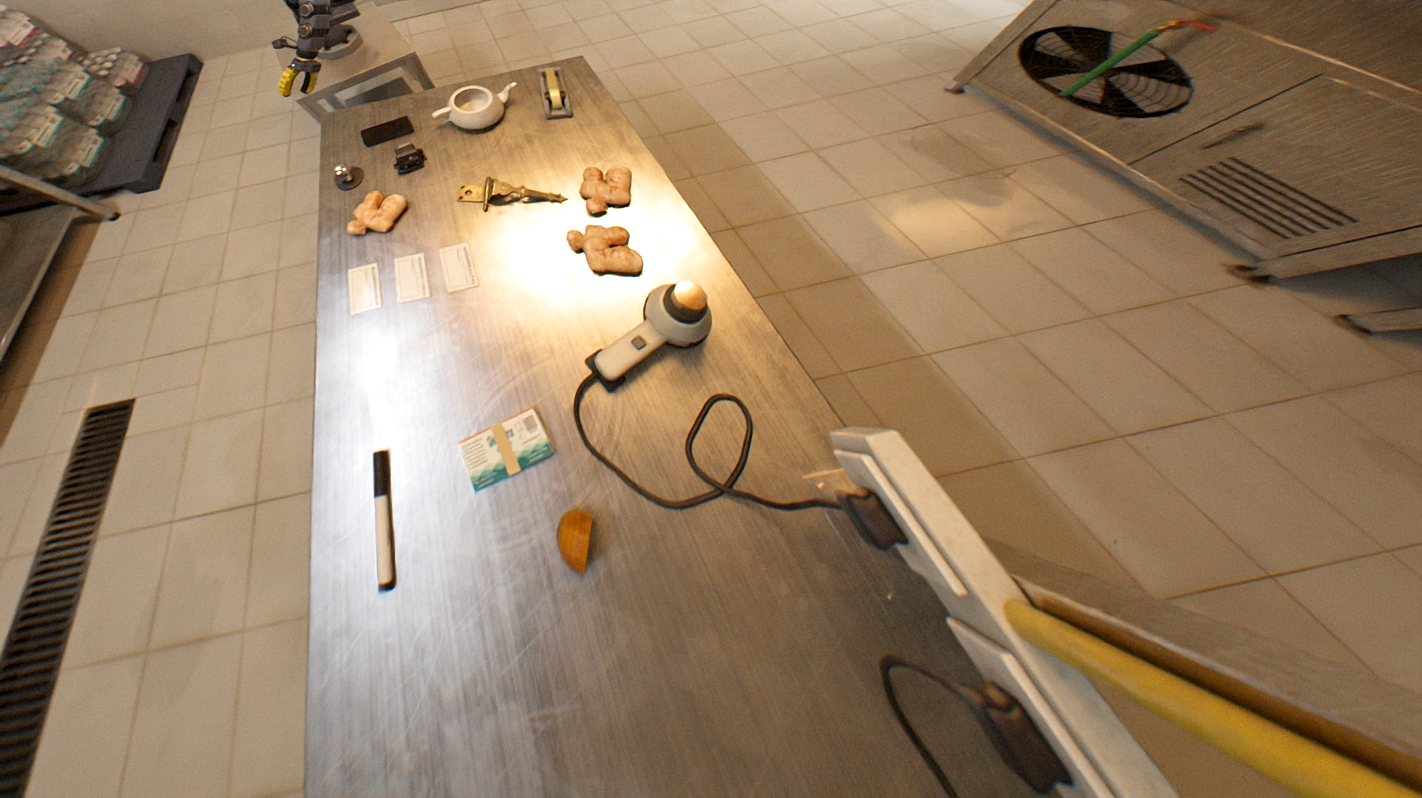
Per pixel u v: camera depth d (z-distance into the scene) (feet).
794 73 6.189
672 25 7.358
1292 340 3.443
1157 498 2.998
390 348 2.486
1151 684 0.775
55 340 5.127
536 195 2.955
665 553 1.769
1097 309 3.774
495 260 2.753
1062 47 4.386
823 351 3.876
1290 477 2.970
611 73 6.780
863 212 4.672
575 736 1.505
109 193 6.693
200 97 8.071
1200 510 2.934
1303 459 3.014
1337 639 2.531
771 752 1.426
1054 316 3.788
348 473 2.116
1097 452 3.191
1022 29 4.581
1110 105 4.155
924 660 1.500
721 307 2.363
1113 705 2.498
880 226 4.544
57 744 3.012
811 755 1.411
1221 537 2.843
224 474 3.945
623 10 7.873
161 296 5.310
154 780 2.843
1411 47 2.726
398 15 8.702
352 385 2.383
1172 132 3.851
